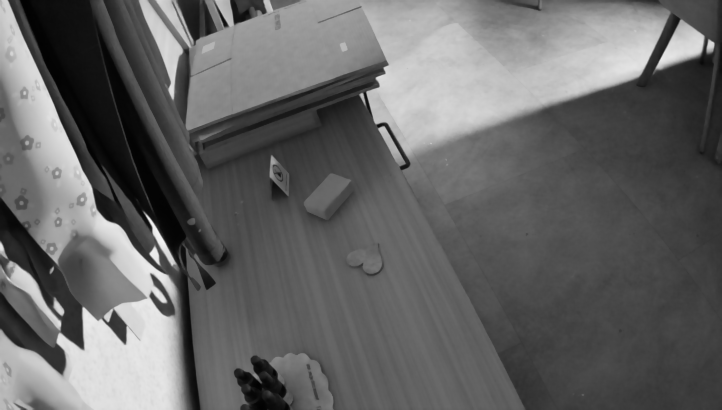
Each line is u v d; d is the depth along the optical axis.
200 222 0.586
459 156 1.532
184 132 0.834
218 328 0.795
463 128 1.616
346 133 1.066
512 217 1.326
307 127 1.097
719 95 1.445
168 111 0.690
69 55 0.400
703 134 1.274
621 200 1.270
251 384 0.643
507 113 1.619
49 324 0.283
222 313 0.814
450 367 0.664
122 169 0.506
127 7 0.663
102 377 0.497
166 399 0.633
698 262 1.071
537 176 1.403
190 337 0.825
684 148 1.332
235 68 1.116
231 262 0.889
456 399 0.629
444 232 1.346
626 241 1.179
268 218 0.944
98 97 0.434
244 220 0.956
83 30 0.390
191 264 0.907
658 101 1.497
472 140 1.567
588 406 0.927
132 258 0.327
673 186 1.251
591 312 1.077
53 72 0.424
